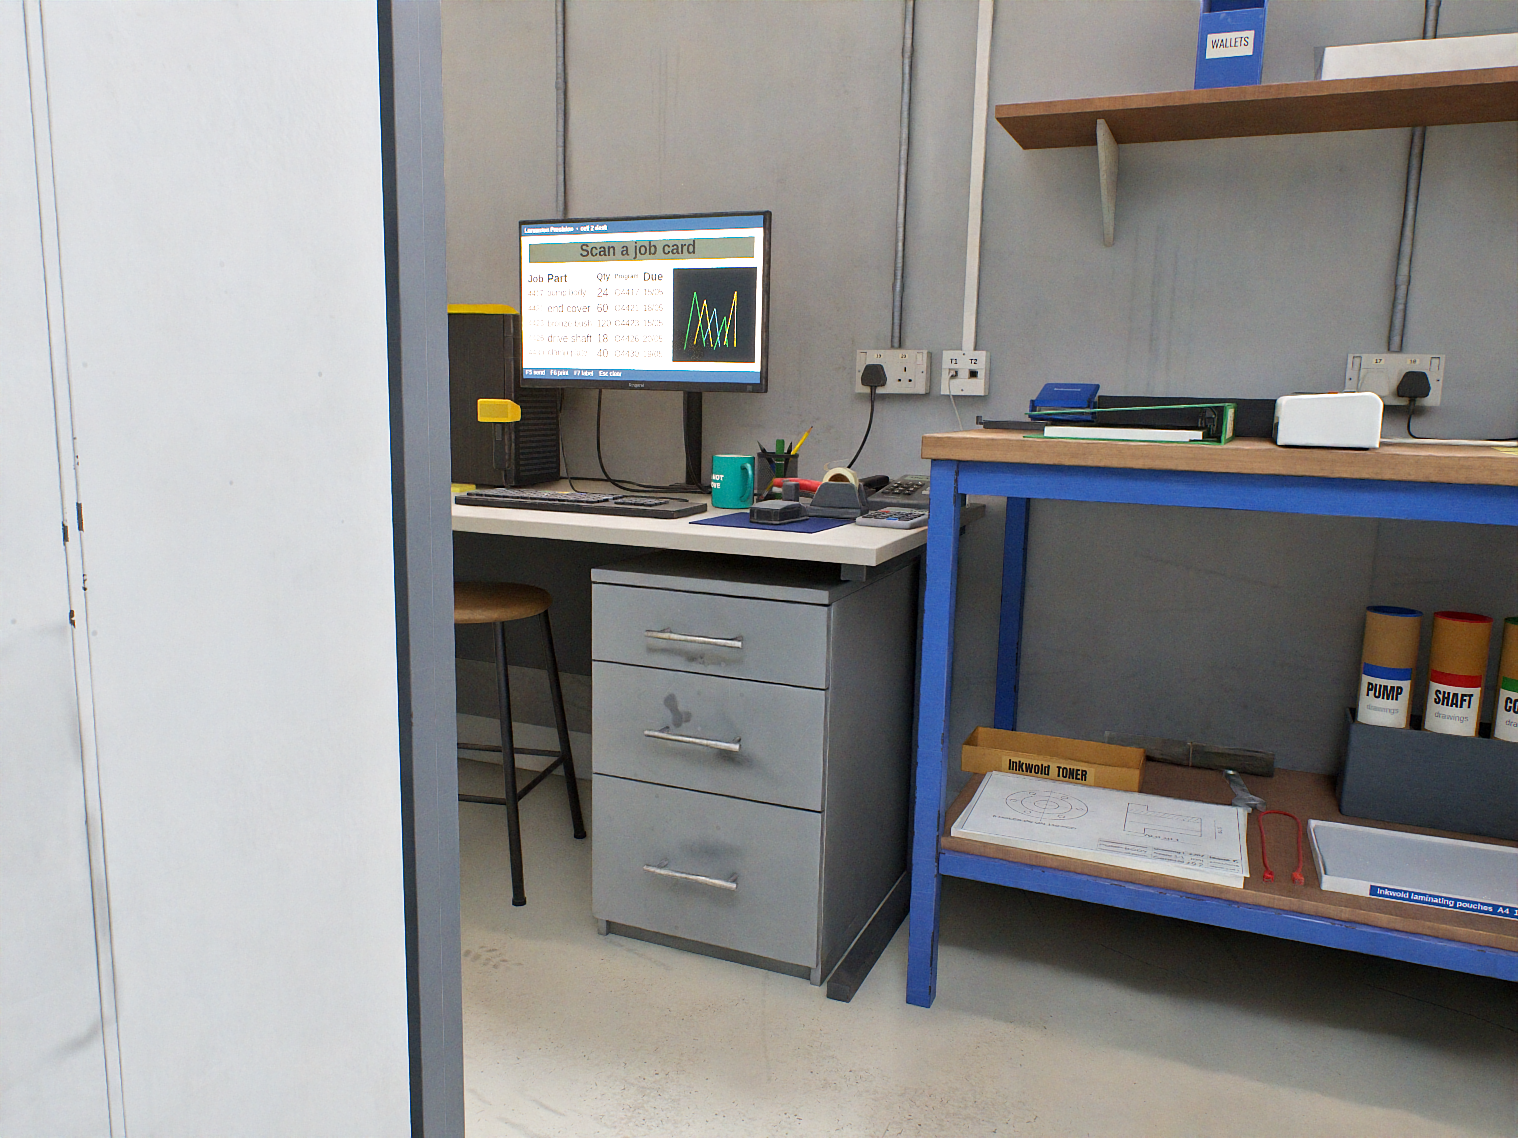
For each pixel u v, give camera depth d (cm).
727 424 251.1
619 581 187.1
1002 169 220.8
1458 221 192.9
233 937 46.4
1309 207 201.3
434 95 60.6
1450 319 195.4
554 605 261.6
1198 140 206.7
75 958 39.9
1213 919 160.8
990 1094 158.0
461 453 240.7
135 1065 42.6
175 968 43.9
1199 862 165.4
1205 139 206.2
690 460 248.7
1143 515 219.5
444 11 264.6
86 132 37.8
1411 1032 175.9
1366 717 188.0
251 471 45.2
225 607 44.6
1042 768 201.4
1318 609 209.8
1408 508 144.2
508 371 233.2
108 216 38.7
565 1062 163.2
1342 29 195.6
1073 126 195.8
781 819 181.5
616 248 219.5
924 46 223.3
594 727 193.1
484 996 180.2
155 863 42.6
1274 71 200.5
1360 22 194.4
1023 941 202.3
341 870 51.8
